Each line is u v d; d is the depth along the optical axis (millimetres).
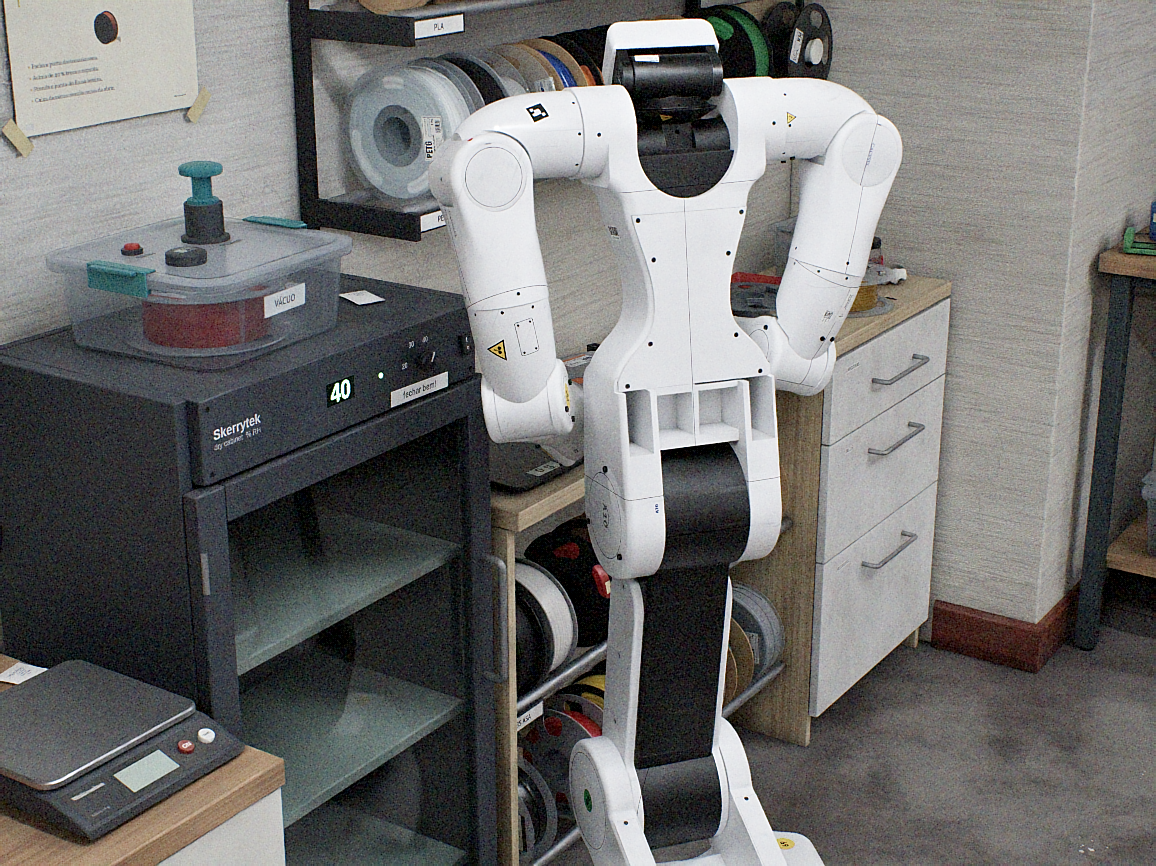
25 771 1722
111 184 2285
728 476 2106
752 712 3617
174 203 2382
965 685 3817
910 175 3720
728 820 2314
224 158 2444
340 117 2626
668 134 2041
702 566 2152
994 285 3685
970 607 3926
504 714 2620
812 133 2075
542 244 3128
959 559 3908
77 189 2240
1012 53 3528
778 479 2118
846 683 3632
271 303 2083
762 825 2269
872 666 3735
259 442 2038
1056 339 3643
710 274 2060
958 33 3578
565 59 2759
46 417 2067
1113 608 4181
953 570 3924
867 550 3594
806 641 3495
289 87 2525
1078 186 3537
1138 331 4091
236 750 1829
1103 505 3847
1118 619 4125
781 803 3368
